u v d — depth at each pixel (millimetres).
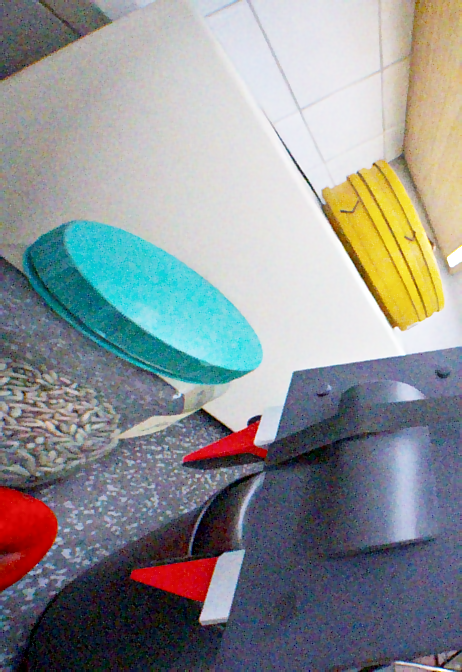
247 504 130
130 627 107
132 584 114
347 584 58
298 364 262
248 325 174
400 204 259
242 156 180
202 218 189
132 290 105
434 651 51
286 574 59
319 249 220
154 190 175
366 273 277
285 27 239
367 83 347
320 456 76
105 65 144
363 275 284
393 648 51
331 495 58
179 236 190
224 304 161
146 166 168
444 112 340
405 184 604
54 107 146
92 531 152
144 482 189
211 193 184
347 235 256
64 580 133
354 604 56
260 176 187
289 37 249
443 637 52
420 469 65
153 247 129
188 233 190
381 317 266
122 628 107
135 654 107
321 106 345
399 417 64
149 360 110
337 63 299
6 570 98
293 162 226
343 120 389
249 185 188
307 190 207
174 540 122
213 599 64
